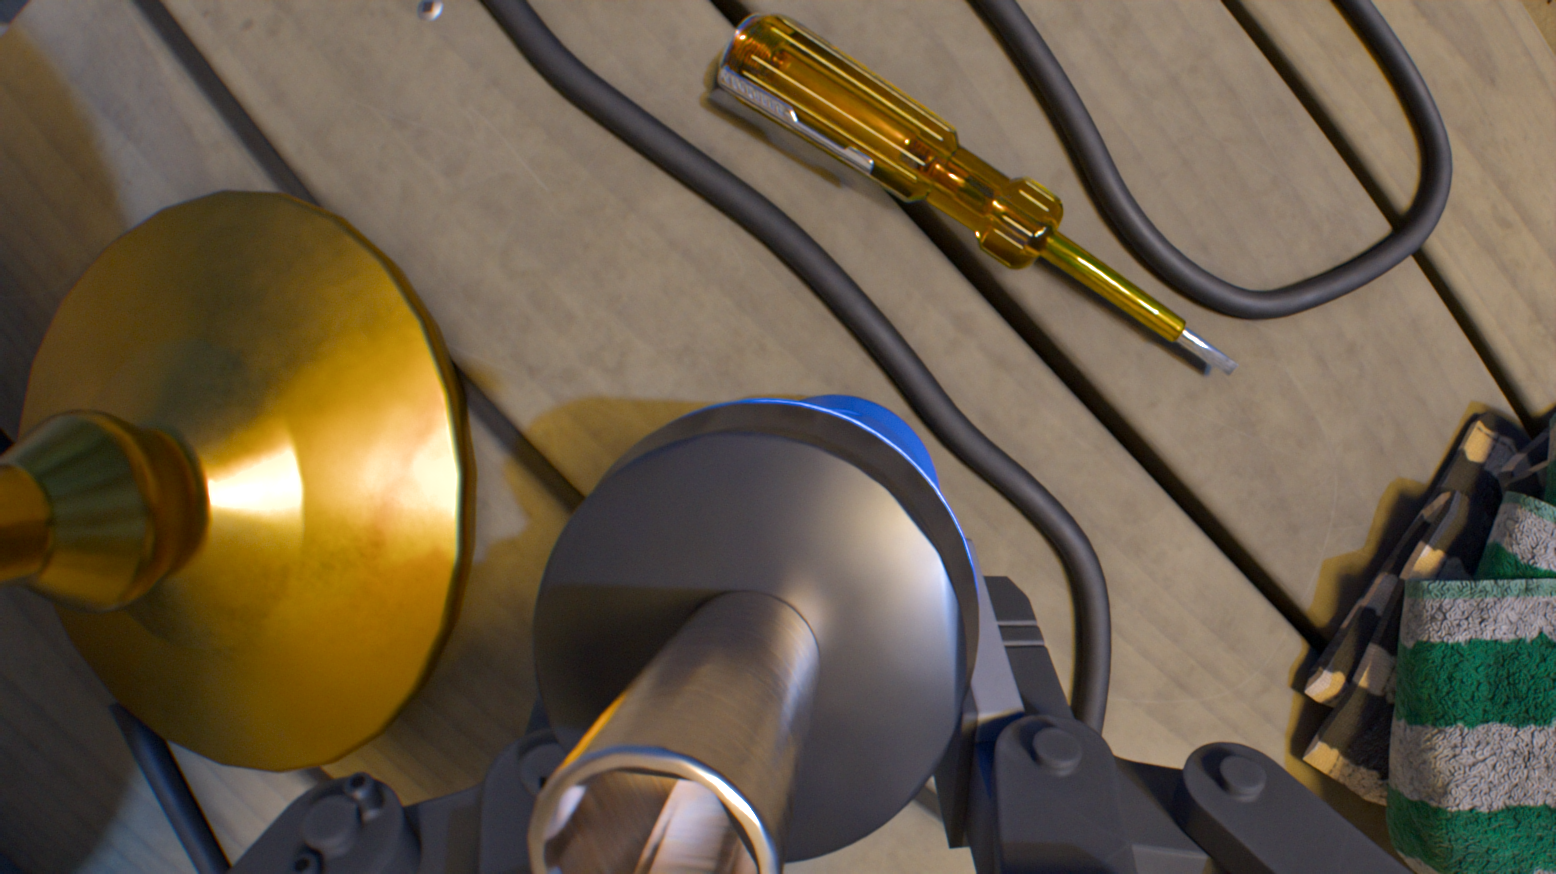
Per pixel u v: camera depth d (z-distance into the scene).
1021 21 0.150
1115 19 0.165
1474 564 0.212
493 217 0.115
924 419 0.164
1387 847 0.241
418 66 0.100
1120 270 0.177
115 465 0.056
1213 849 0.077
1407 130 0.204
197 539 0.075
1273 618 0.210
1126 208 0.168
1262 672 0.211
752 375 0.146
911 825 0.175
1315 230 0.197
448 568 0.115
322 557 0.096
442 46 0.102
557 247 0.123
